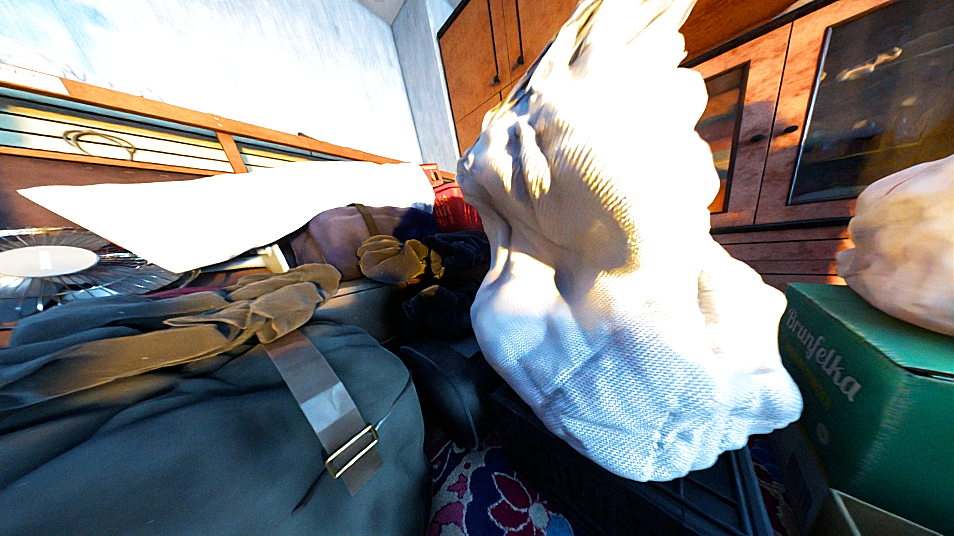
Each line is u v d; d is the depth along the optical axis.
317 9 1.077
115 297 0.197
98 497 0.096
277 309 0.201
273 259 0.482
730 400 0.145
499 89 1.076
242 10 0.887
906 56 0.635
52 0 0.612
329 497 0.166
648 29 0.141
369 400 0.193
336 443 0.165
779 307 0.144
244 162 0.630
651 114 0.102
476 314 0.249
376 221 0.520
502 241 0.227
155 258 0.322
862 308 0.226
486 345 0.211
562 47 0.141
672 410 0.130
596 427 0.153
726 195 0.814
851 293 0.266
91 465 0.101
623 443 0.145
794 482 0.256
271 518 0.130
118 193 0.295
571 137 0.106
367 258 0.365
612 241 0.135
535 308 0.189
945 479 0.145
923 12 0.657
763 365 0.149
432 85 1.307
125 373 0.145
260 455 0.138
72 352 0.126
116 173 0.432
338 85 1.161
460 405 0.317
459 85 1.216
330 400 0.171
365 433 0.183
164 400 0.139
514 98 0.167
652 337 0.139
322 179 0.495
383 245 0.422
